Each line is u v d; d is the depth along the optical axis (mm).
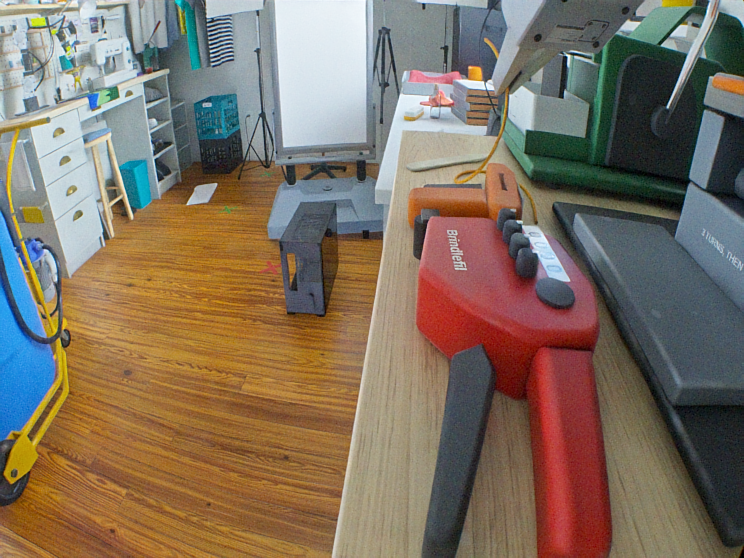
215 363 1511
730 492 115
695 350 163
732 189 222
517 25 232
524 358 174
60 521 903
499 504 146
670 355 162
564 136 433
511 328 176
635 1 195
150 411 1291
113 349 1540
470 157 500
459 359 170
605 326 232
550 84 456
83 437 1156
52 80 2147
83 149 2032
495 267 214
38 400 1100
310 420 1307
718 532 111
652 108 376
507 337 178
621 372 199
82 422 1207
